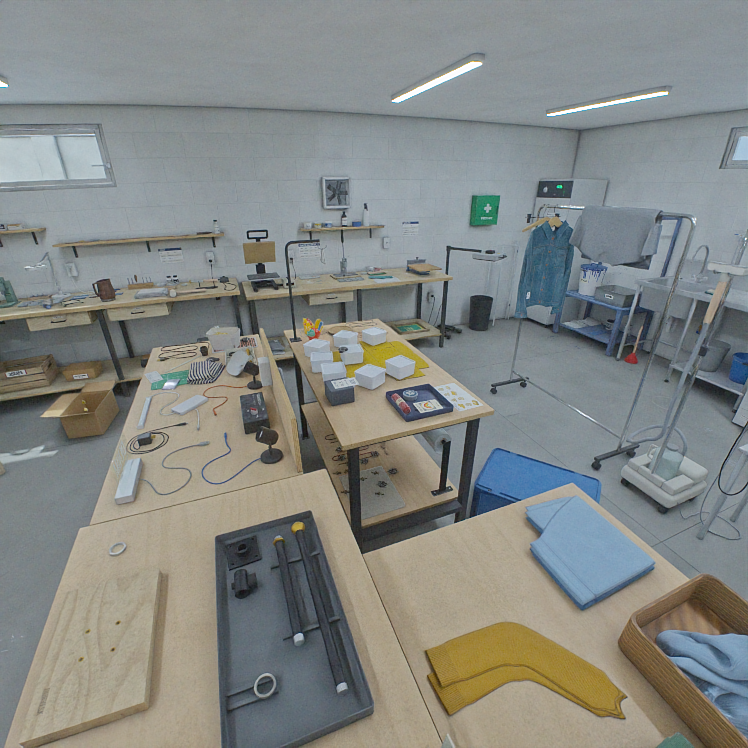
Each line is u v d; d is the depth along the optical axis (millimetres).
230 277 3990
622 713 708
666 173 3888
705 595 885
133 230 3498
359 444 1464
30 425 3105
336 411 1659
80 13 1461
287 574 880
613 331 4194
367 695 682
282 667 725
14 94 2563
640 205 4209
